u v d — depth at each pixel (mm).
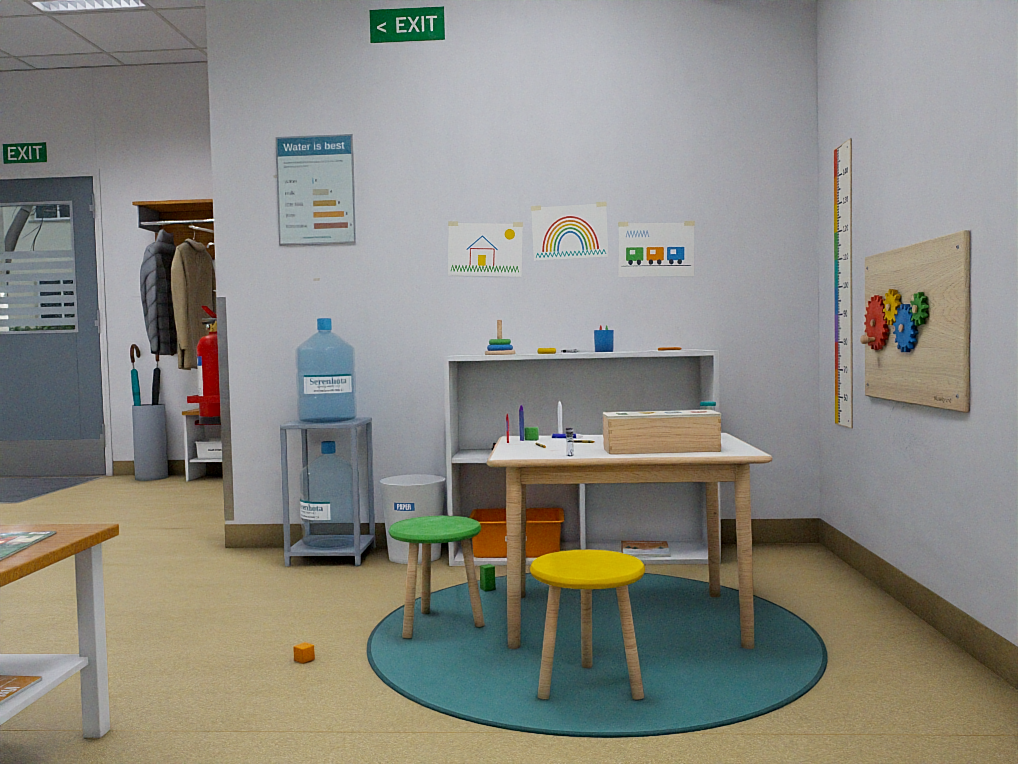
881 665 2054
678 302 3278
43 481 5332
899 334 2418
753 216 3246
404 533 2291
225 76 3343
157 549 3437
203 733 1773
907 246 2392
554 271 3302
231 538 3428
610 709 1830
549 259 3299
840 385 3002
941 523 2254
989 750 1623
